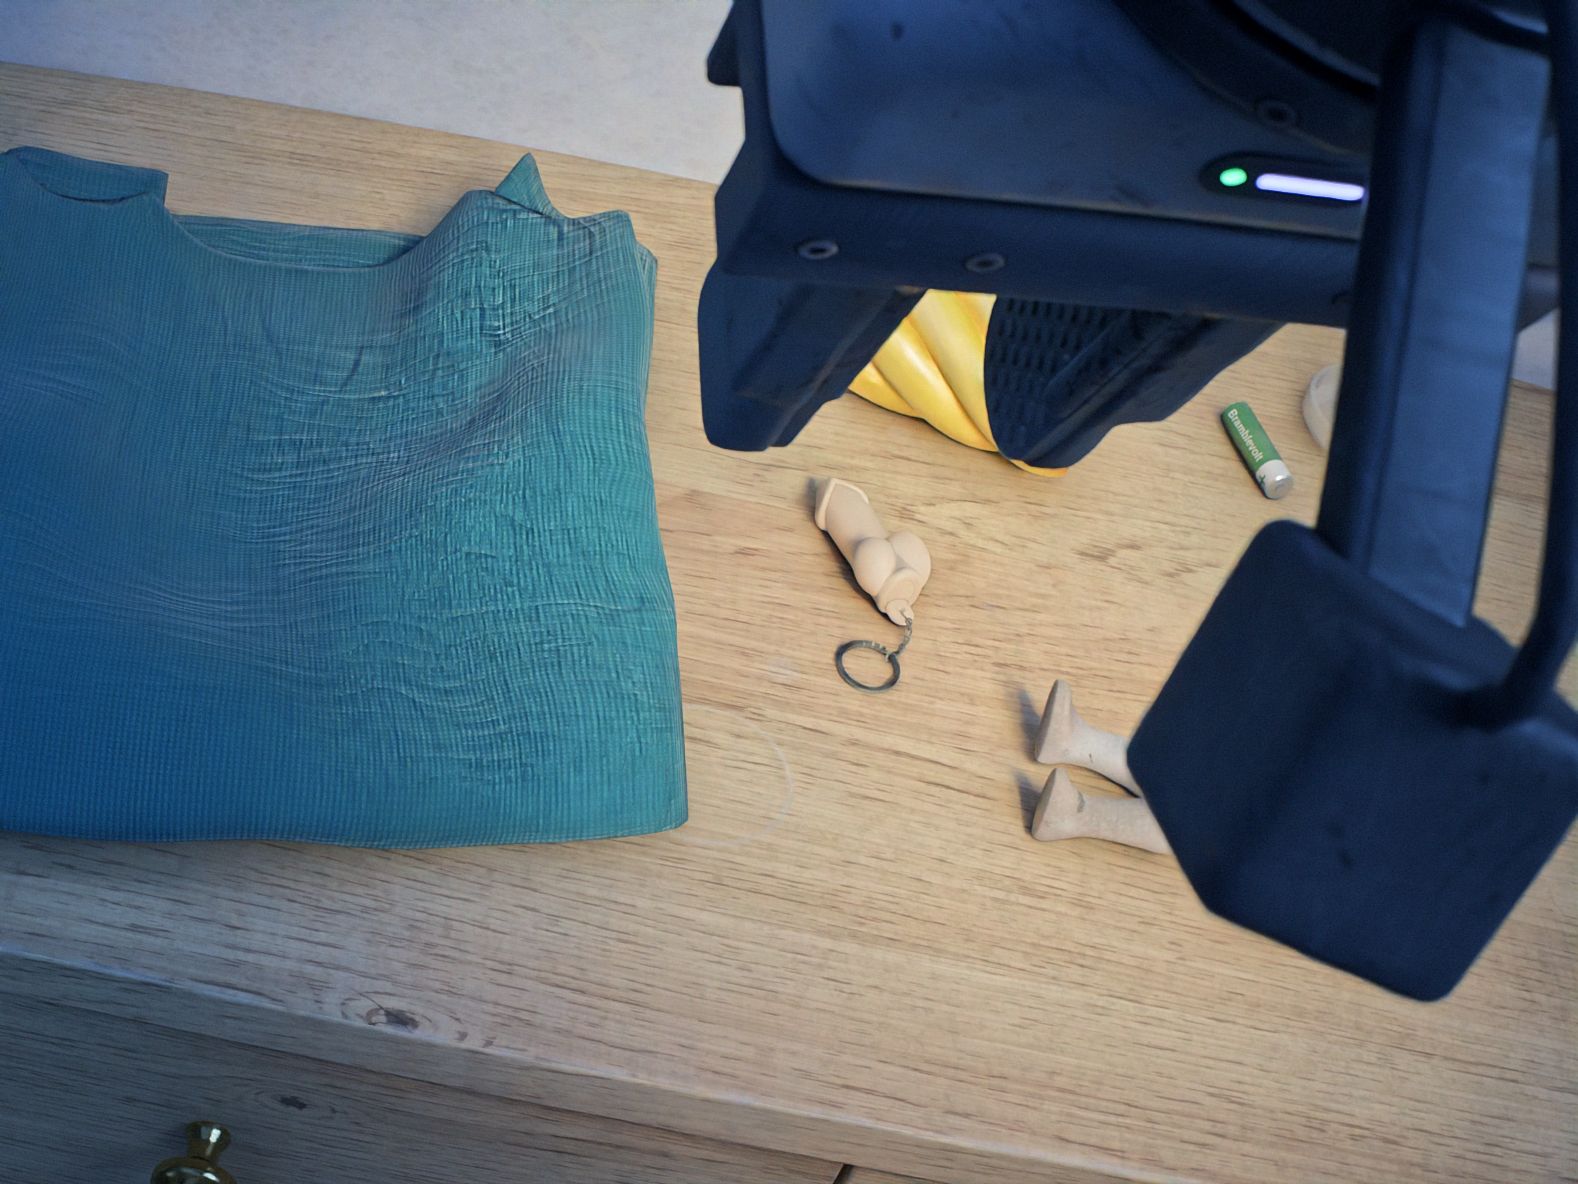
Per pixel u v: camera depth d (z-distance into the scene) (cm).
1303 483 84.2
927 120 16.6
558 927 66.1
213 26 92.8
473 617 70.3
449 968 64.8
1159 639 77.1
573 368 75.4
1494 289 13.1
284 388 78.8
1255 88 15.1
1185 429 85.6
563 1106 64.7
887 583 75.0
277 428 77.2
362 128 94.2
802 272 19.9
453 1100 68.0
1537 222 17.6
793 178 18.3
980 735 73.0
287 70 94.0
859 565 75.4
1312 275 19.3
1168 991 66.4
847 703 73.4
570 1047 63.3
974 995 65.7
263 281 84.5
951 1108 62.9
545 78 91.7
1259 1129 63.1
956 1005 65.4
